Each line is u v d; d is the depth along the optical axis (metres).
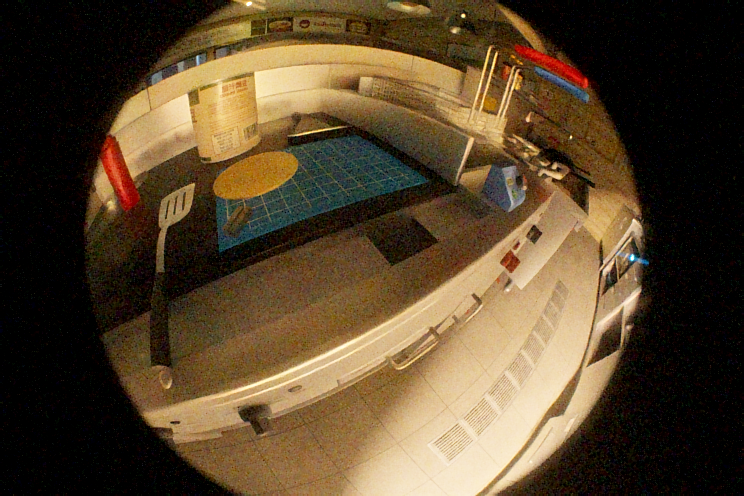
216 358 0.121
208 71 0.361
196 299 0.179
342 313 0.163
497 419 0.677
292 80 0.484
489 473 0.444
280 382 0.137
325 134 0.434
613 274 1.152
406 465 0.560
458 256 0.212
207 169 0.325
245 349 0.132
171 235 0.205
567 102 1.500
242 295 0.200
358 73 0.567
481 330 1.061
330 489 0.450
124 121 0.244
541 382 0.775
